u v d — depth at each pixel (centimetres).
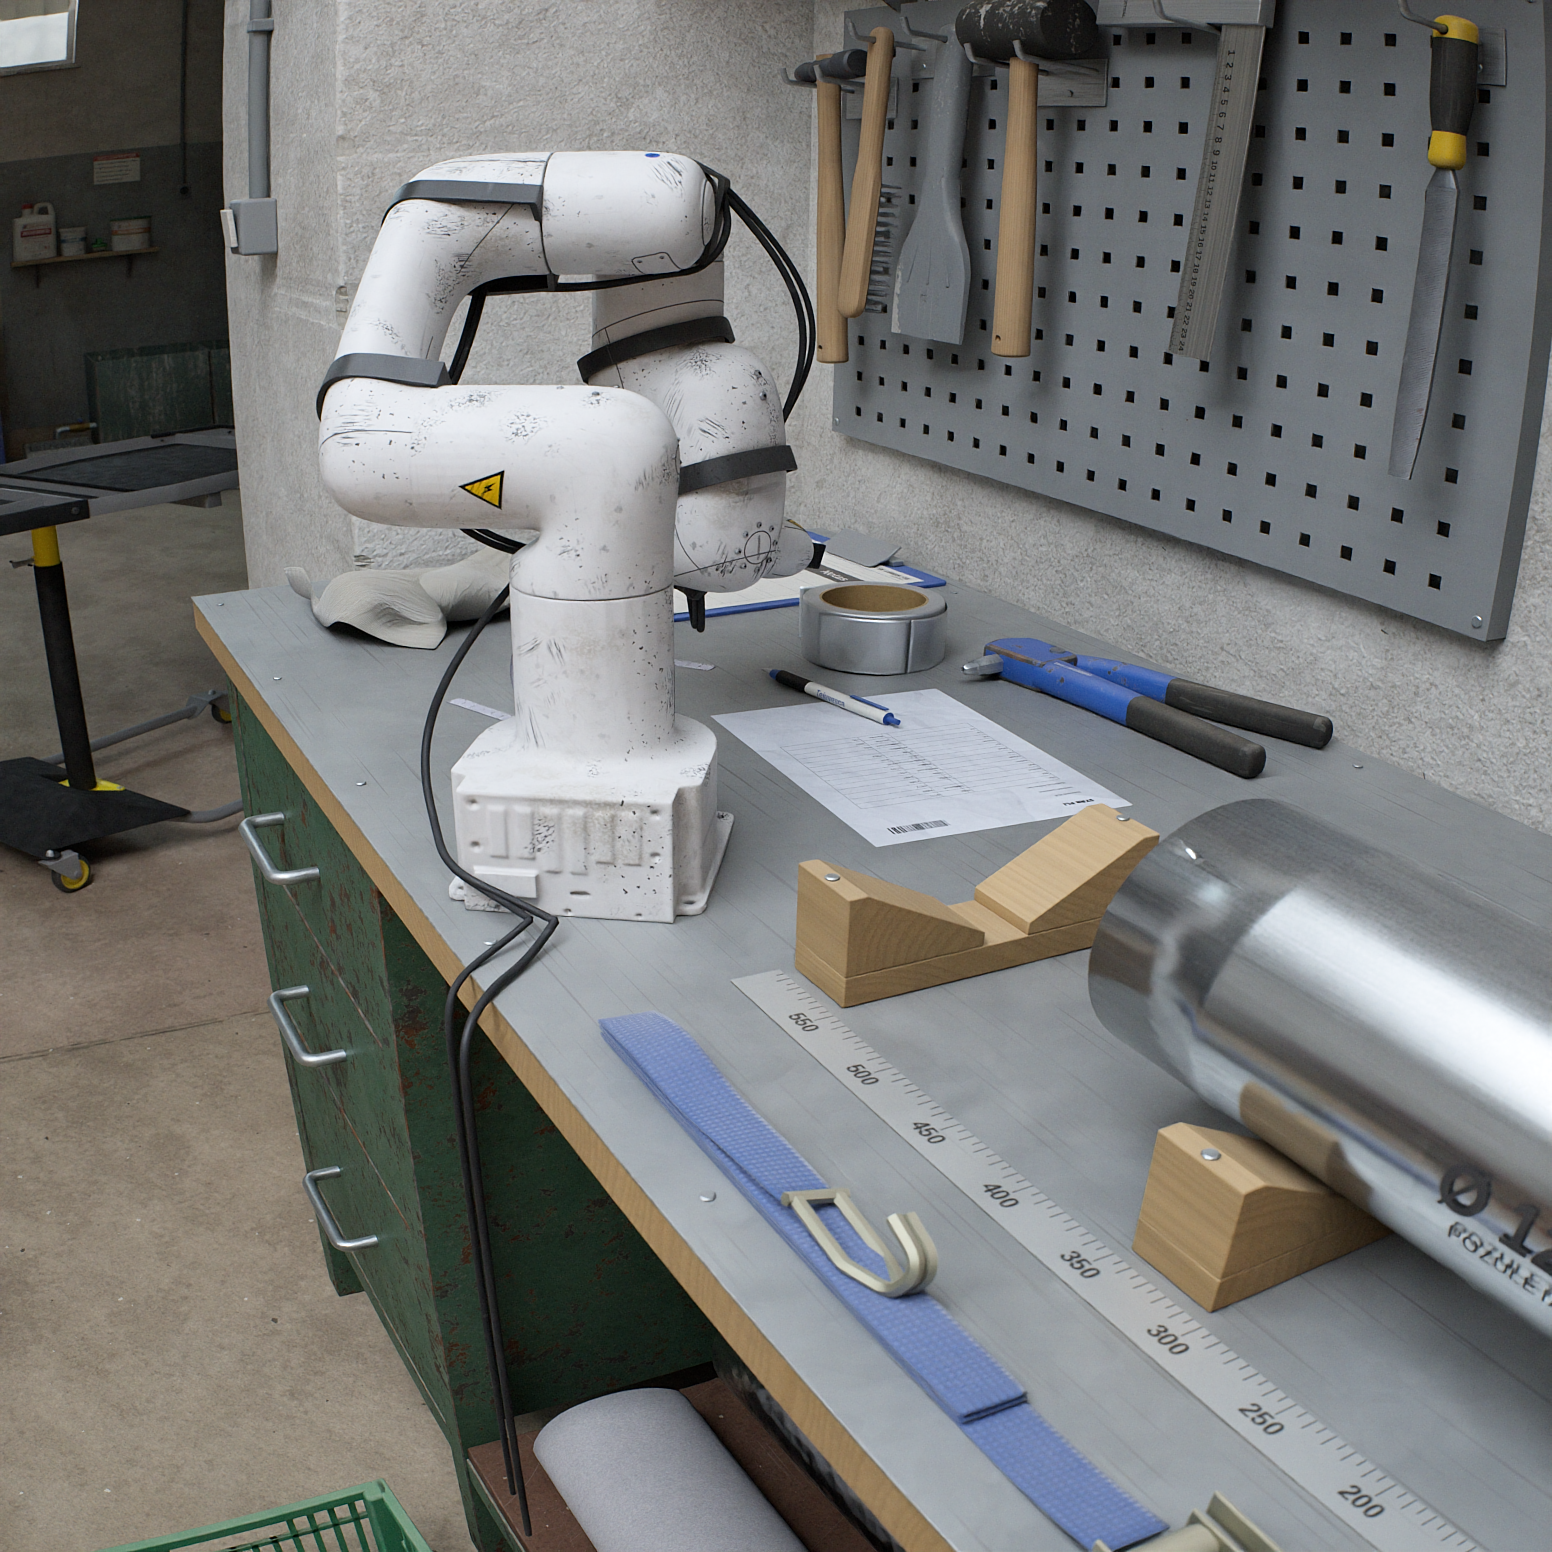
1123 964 57.6
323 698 111.7
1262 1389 48.7
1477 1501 42.8
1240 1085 53.1
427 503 75.6
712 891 84.0
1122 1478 45.3
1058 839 79.4
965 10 109.1
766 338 156.6
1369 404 98.0
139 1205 185.5
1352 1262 55.1
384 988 105.0
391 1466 147.1
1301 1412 47.5
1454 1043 46.1
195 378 653.6
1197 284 100.0
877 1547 108.9
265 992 236.6
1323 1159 50.3
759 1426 130.2
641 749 81.5
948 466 141.9
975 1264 55.6
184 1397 154.0
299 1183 192.0
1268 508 105.8
